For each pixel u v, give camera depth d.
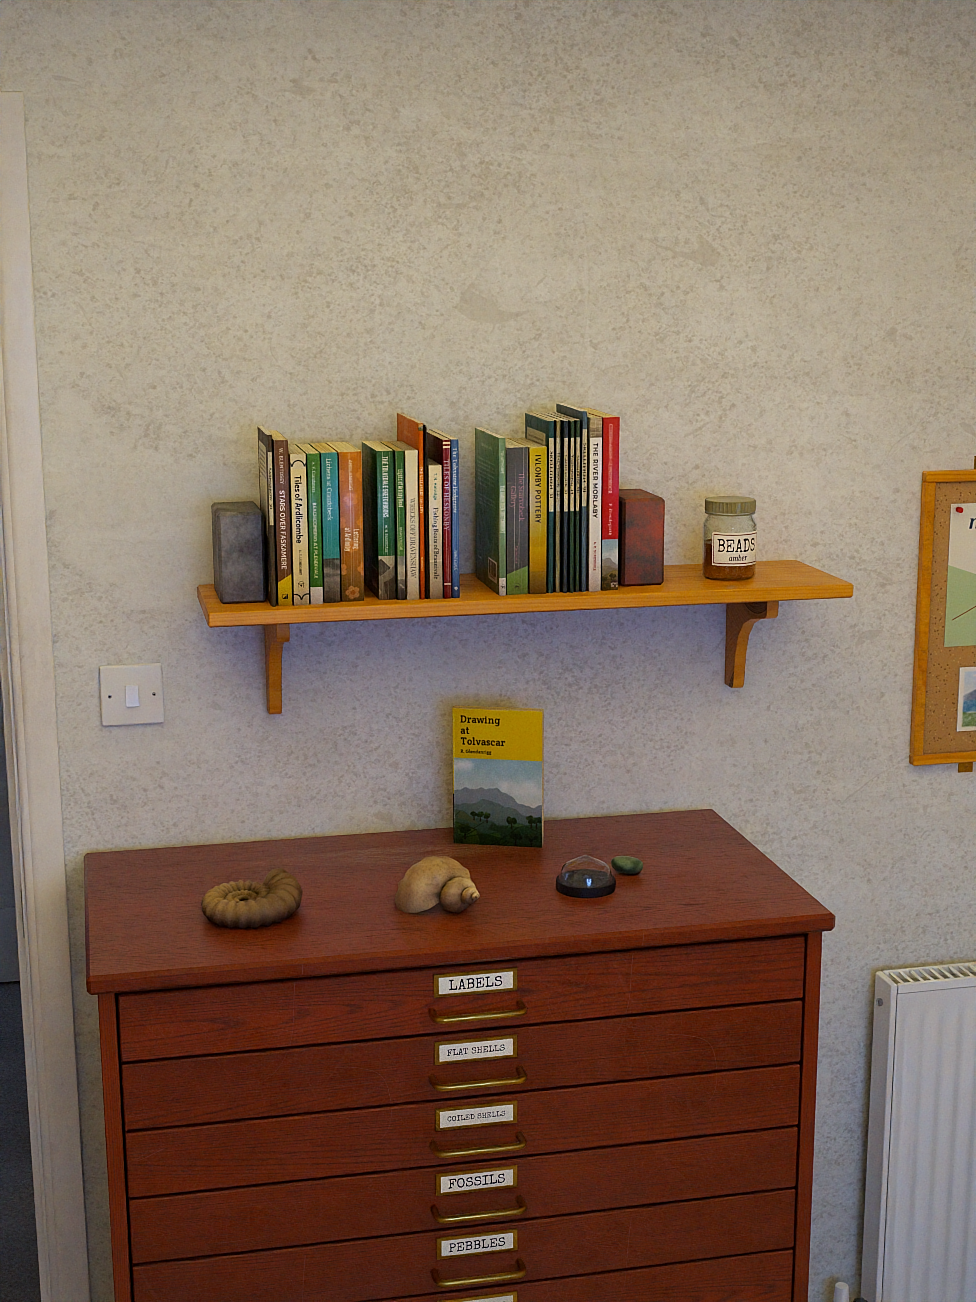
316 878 2.438
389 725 2.628
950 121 2.622
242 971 2.145
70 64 2.352
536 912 2.309
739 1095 2.339
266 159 2.429
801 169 2.589
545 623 2.647
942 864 2.869
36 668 2.485
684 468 2.644
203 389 2.474
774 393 2.649
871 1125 2.890
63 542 2.476
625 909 2.318
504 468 2.396
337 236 2.470
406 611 2.382
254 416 2.496
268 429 2.504
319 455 2.340
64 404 2.439
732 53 2.534
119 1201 2.187
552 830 2.637
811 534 2.707
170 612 2.527
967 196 2.651
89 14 2.345
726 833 2.619
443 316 2.523
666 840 2.589
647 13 2.497
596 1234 2.336
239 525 2.362
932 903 2.880
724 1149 2.351
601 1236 2.338
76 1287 2.684
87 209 2.394
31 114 2.355
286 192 2.444
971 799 2.857
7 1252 3.457
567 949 2.228
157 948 2.194
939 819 2.852
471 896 2.281
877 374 2.677
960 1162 2.891
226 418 2.488
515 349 2.554
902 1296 2.916
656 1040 2.297
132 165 2.394
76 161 2.378
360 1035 2.210
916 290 2.664
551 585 2.445
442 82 2.458
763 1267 2.401
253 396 2.490
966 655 2.790
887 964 2.885
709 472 2.653
